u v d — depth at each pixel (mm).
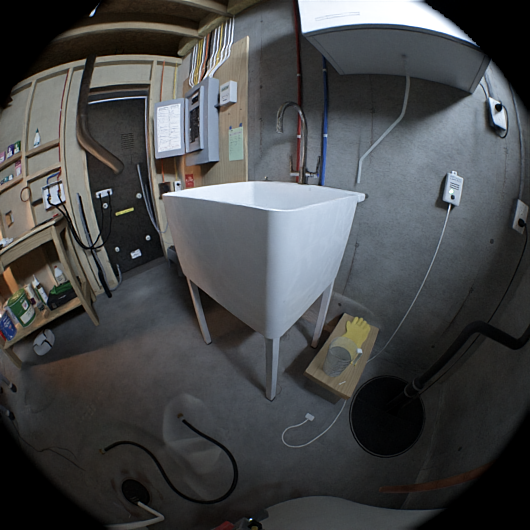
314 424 583
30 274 694
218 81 828
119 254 1545
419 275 595
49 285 890
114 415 488
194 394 707
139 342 939
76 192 934
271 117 775
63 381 499
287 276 335
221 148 1084
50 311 699
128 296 1328
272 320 402
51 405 311
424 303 603
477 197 310
